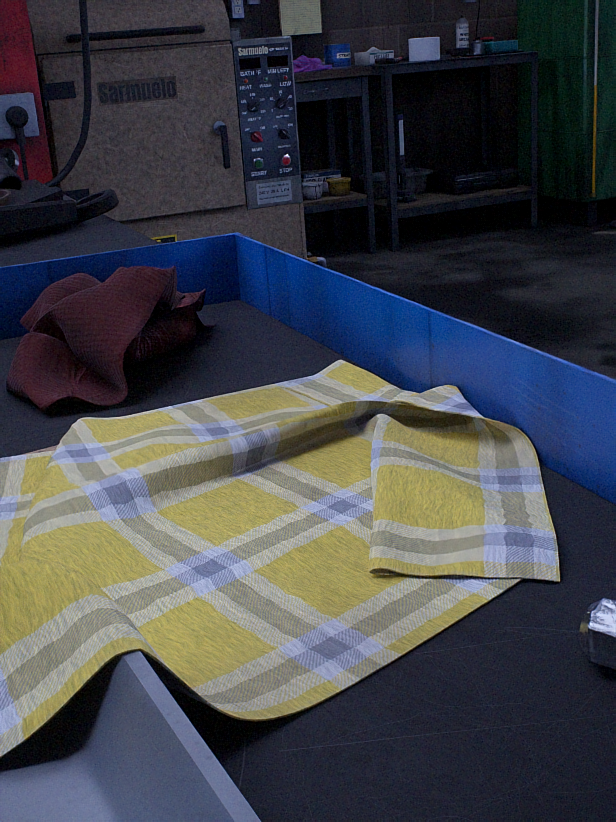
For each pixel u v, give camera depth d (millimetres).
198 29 3335
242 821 233
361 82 5016
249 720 326
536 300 4179
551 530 438
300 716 338
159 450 542
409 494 468
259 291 848
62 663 314
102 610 322
